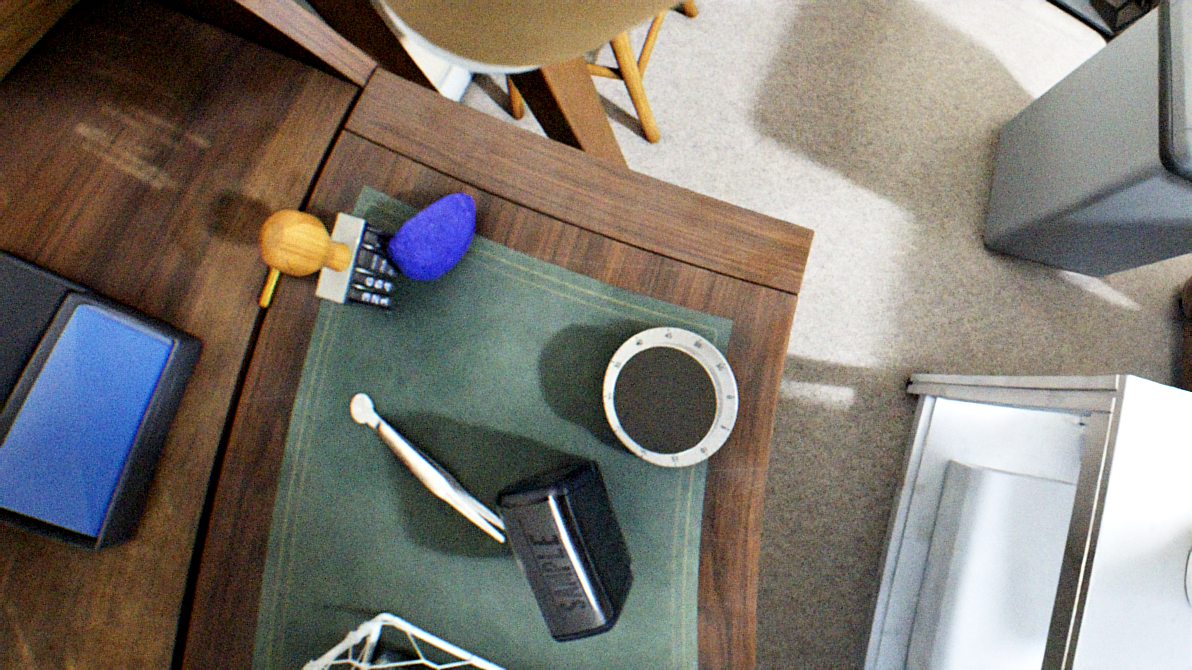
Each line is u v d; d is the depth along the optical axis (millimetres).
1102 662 373
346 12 167
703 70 870
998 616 718
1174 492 487
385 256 103
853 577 790
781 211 923
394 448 88
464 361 134
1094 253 1176
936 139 1198
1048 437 1002
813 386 872
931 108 1210
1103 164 876
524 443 147
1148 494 466
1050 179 1012
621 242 214
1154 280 1531
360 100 101
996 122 1324
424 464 98
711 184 841
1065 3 1552
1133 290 1466
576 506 122
